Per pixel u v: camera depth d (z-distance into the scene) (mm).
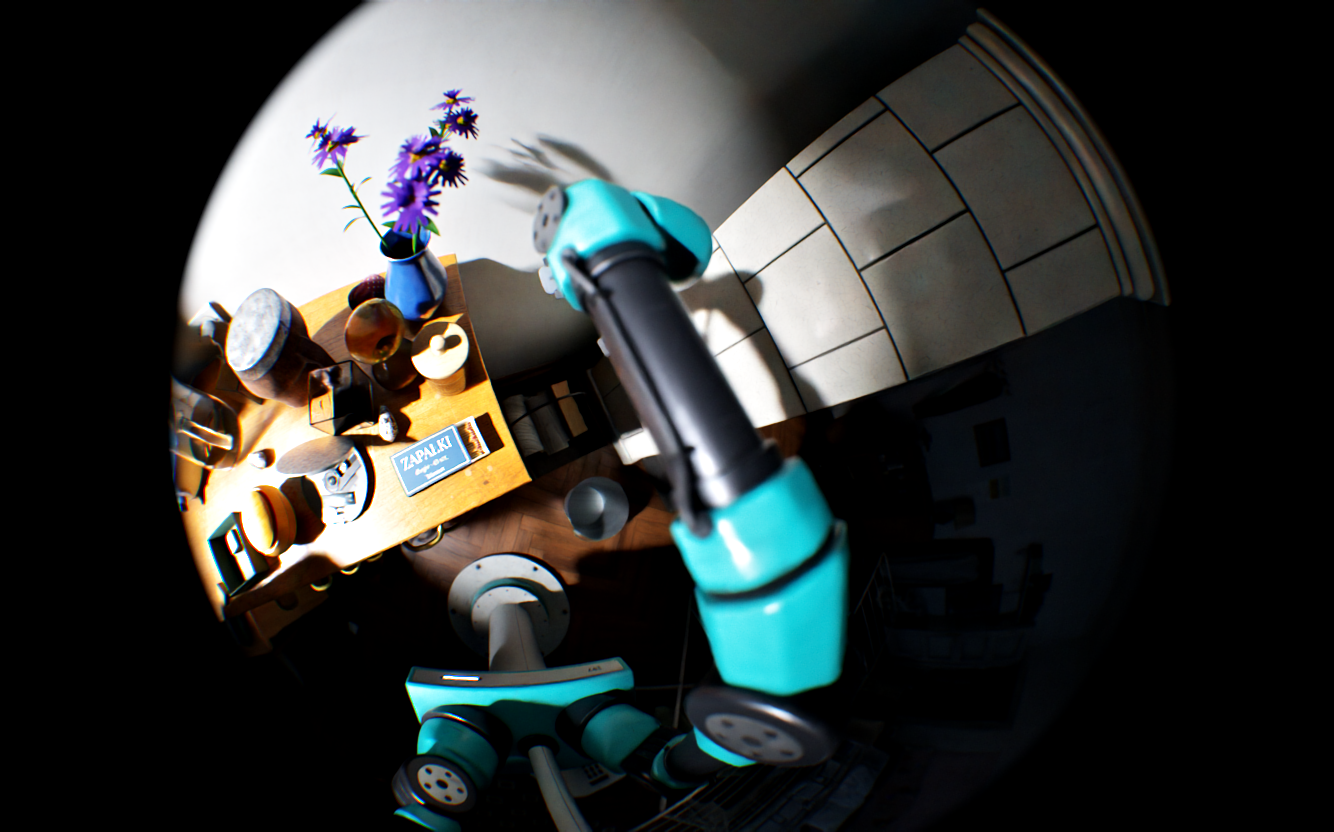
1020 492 1338
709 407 136
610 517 1222
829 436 2506
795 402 633
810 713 85
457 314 400
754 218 537
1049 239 154
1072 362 831
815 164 398
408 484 286
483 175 319
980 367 1507
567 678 396
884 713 918
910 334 403
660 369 141
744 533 112
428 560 829
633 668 1112
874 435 2405
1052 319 194
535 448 1101
